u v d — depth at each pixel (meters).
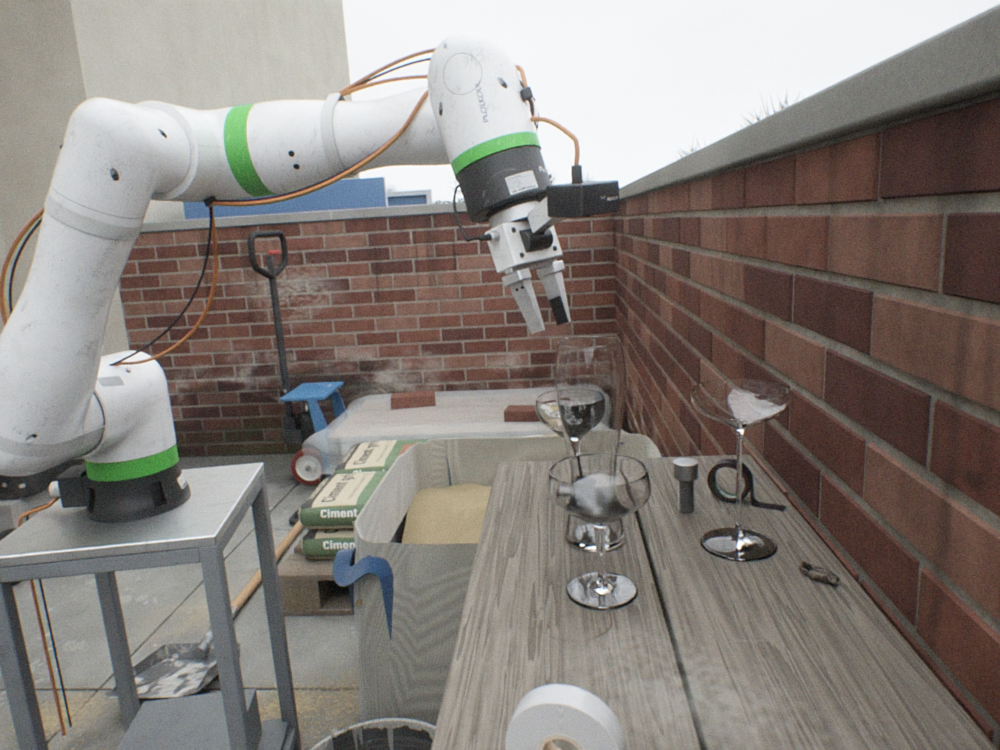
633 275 2.725
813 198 0.805
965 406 0.527
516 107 0.759
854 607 0.662
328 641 2.092
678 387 1.783
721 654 0.604
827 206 0.775
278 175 0.954
